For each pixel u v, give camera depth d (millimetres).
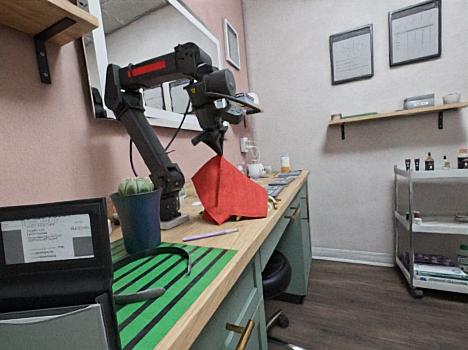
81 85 607
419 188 1519
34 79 509
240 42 1786
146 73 530
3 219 185
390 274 1533
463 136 1391
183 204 830
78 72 601
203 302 257
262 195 604
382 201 1621
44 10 431
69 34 514
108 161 670
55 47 553
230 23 1611
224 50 1491
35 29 485
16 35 483
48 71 530
